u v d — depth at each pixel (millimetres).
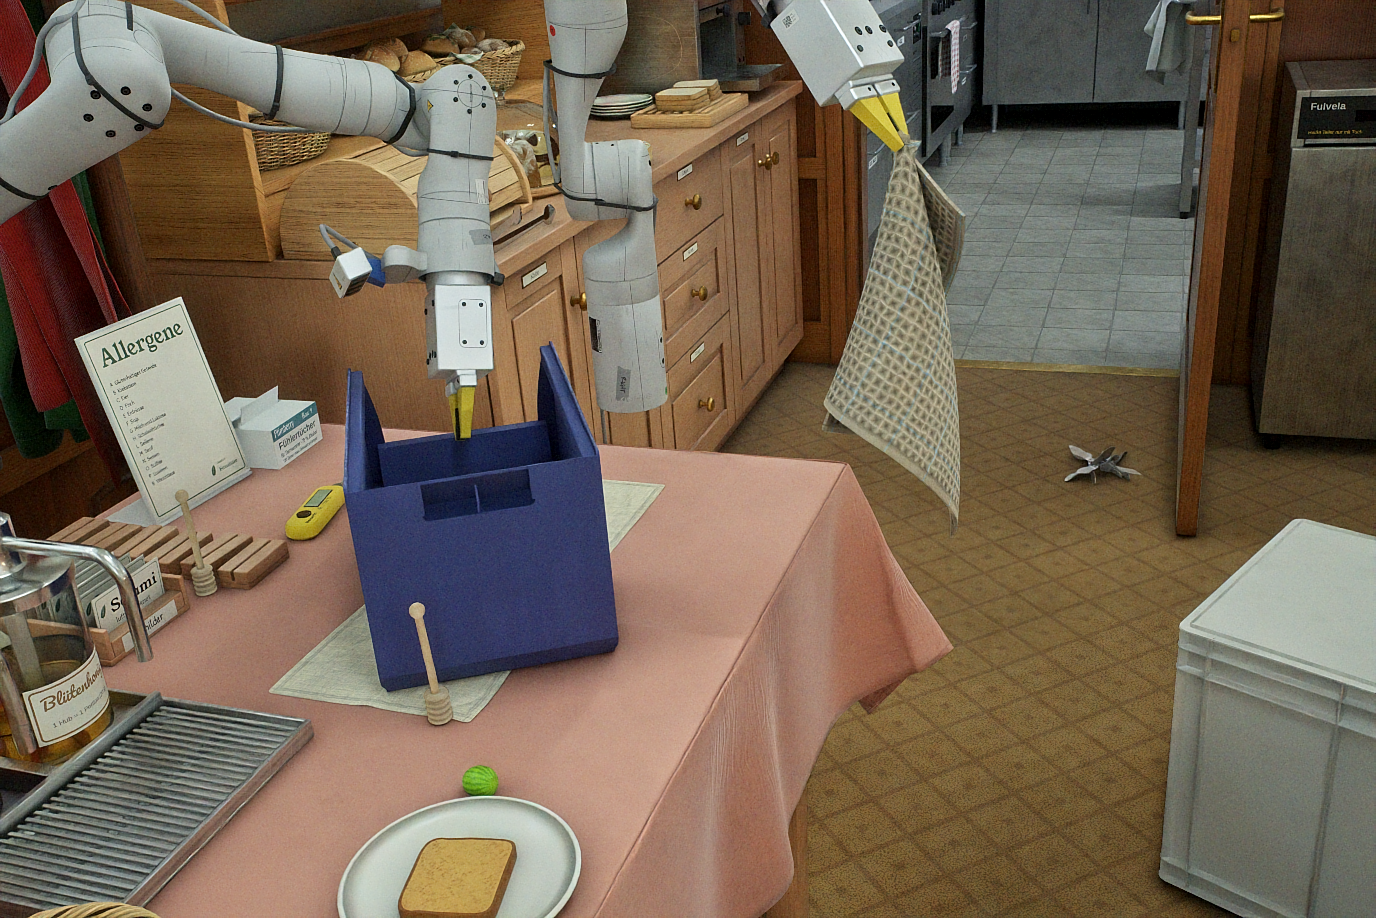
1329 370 3034
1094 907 1851
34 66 1141
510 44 3044
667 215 2759
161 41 1164
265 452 1564
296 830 951
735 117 3121
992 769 2145
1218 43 2455
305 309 2164
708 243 3021
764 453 3384
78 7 1112
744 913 1192
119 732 1051
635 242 1572
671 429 2878
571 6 1434
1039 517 2950
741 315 3313
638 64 3330
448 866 878
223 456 1527
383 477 1335
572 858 877
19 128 1105
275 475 1554
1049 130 7089
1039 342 4014
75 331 1816
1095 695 2314
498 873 868
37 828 954
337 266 1238
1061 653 2442
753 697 1152
